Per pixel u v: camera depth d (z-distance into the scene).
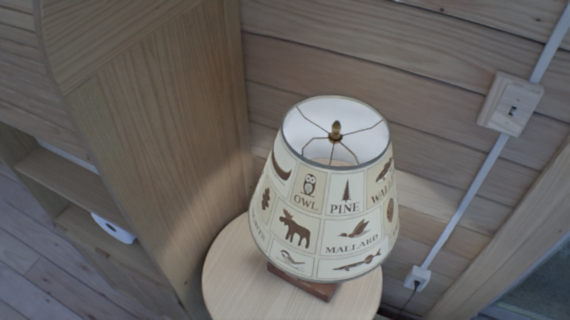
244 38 0.864
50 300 1.473
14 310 1.427
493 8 0.582
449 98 0.751
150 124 0.650
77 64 0.446
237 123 0.984
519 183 0.819
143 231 0.721
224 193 1.061
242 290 0.933
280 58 0.865
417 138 0.864
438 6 0.625
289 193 0.572
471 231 1.009
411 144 0.884
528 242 0.914
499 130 0.714
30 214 1.789
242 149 1.067
